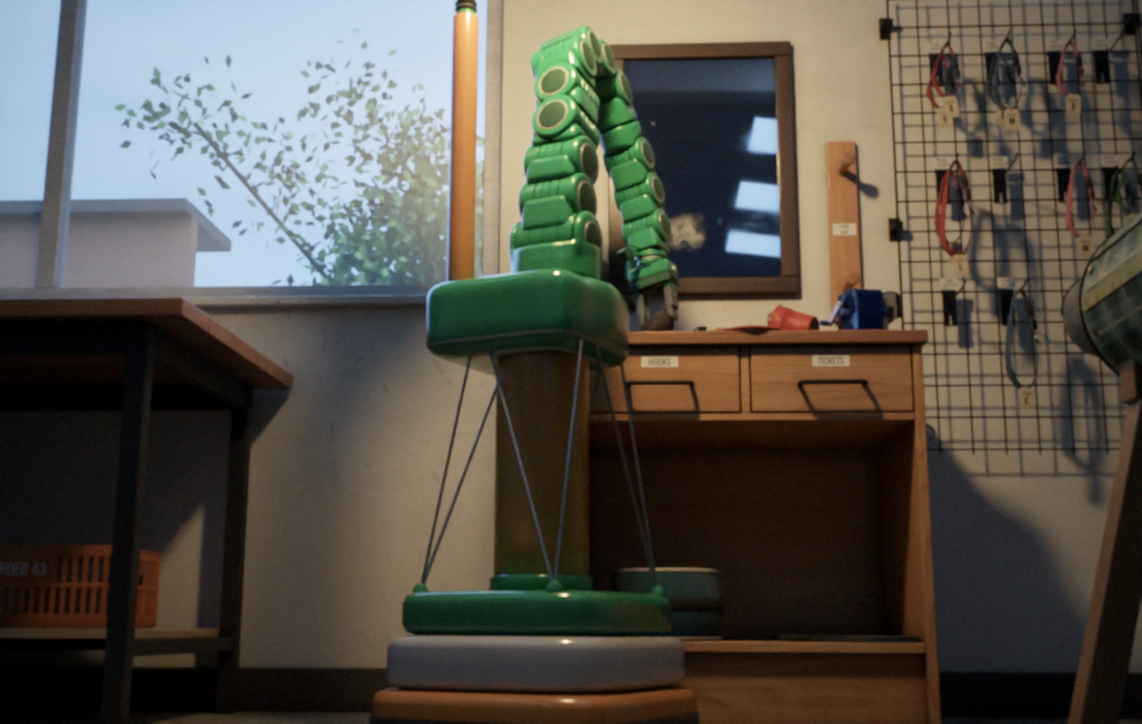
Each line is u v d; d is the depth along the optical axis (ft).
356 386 10.717
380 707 7.173
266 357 9.943
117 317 8.194
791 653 8.673
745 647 8.633
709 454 10.389
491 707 6.827
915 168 10.826
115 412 10.785
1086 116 10.834
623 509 10.339
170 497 10.617
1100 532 10.156
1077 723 4.505
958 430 10.374
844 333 8.935
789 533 10.231
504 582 7.526
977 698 9.934
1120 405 10.343
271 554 10.478
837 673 8.631
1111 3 11.021
